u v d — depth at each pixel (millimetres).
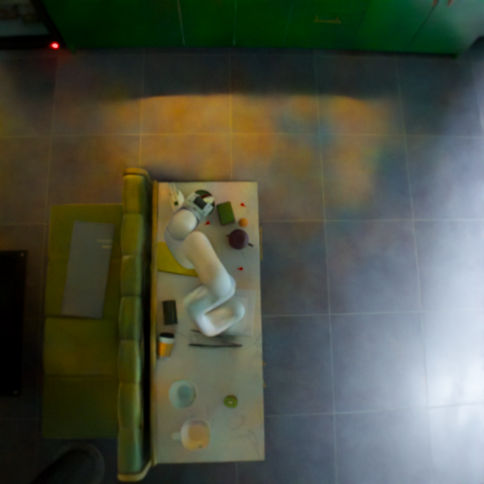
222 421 1694
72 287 2151
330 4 2411
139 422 1628
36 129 2749
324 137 2837
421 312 2658
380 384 2566
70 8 2374
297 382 2545
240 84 2876
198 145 2783
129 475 1570
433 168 2838
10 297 2501
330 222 2734
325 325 2615
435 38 2721
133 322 1674
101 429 2040
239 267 1810
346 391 2549
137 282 1710
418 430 2527
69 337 2111
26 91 2794
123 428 1613
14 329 2506
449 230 2765
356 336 2612
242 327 1676
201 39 2721
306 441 2486
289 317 2613
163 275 1788
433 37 2710
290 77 2905
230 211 1819
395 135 2867
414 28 2622
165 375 1716
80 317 2137
